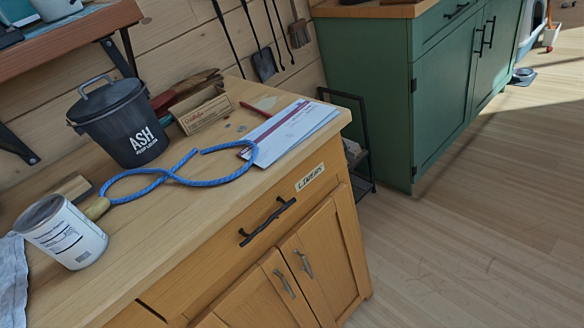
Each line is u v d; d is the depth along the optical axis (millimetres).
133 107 618
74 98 824
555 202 1261
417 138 1265
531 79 1909
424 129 1296
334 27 1193
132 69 766
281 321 784
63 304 441
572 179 1317
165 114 844
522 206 1289
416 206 1440
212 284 558
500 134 1635
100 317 420
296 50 1260
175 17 916
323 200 720
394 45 1041
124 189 629
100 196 584
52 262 518
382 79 1173
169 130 781
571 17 2348
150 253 470
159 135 691
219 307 594
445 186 1480
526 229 1211
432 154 1450
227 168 583
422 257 1246
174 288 503
